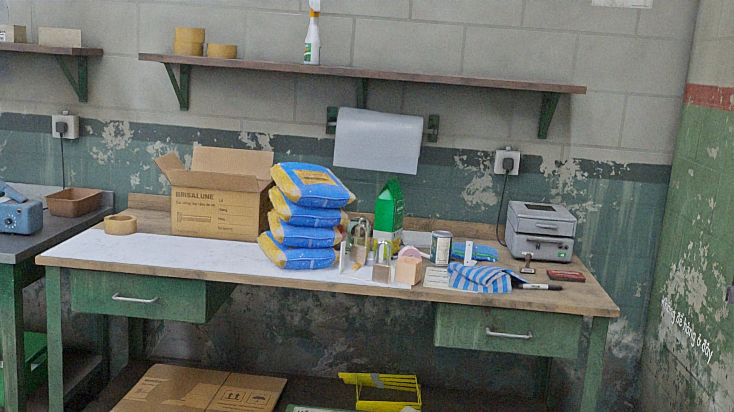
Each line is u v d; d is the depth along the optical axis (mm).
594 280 2205
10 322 2107
